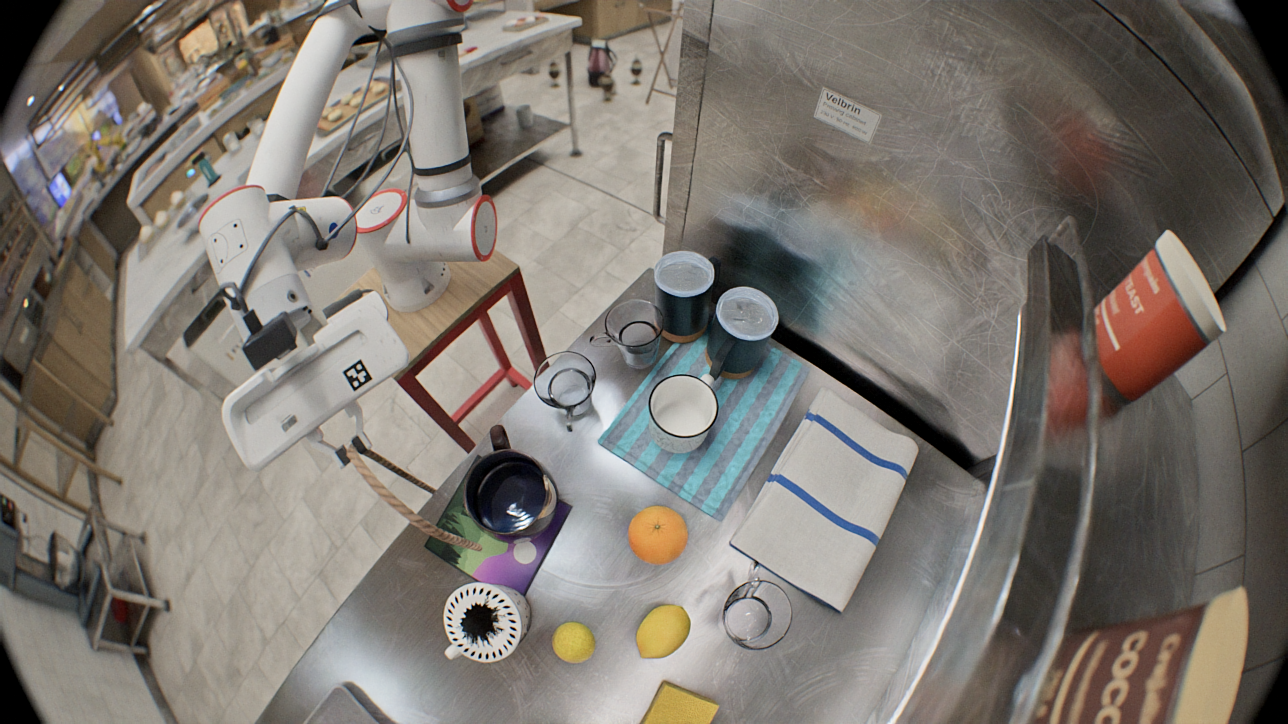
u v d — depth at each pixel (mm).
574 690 457
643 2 3322
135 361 1602
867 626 498
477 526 510
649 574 536
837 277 559
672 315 641
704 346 698
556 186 2234
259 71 1805
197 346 1028
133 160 1739
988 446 564
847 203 464
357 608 478
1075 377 186
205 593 1079
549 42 1616
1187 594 102
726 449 618
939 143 332
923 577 528
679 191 631
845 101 366
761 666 477
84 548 604
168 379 1563
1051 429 168
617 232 2064
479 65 1424
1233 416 115
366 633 462
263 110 1770
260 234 263
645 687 463
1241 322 113
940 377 551
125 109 3731
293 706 377
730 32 376
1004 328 421
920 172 371
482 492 568
